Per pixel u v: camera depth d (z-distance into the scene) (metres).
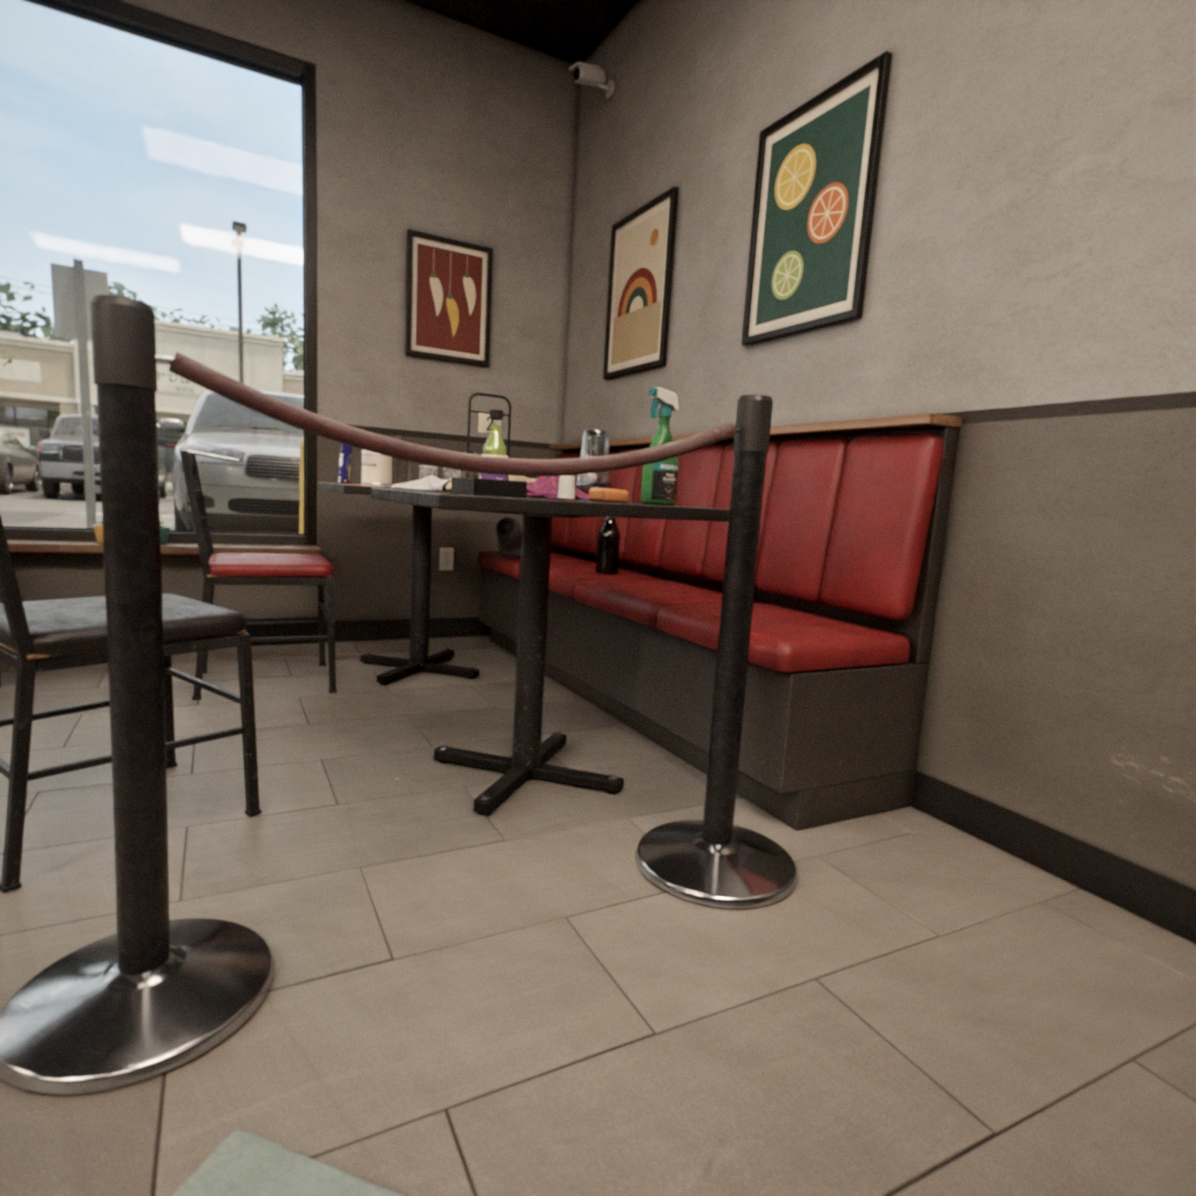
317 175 3.070
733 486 1.399
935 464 1.728
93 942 1.131
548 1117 0.889
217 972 1.056
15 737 1.272
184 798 1.690
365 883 1.379
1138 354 1.416
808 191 2.167
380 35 3.101
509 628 3.203
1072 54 1.521
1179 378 1.357
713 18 2.586
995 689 1.680
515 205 3.471
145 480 0.931
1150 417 1.399
